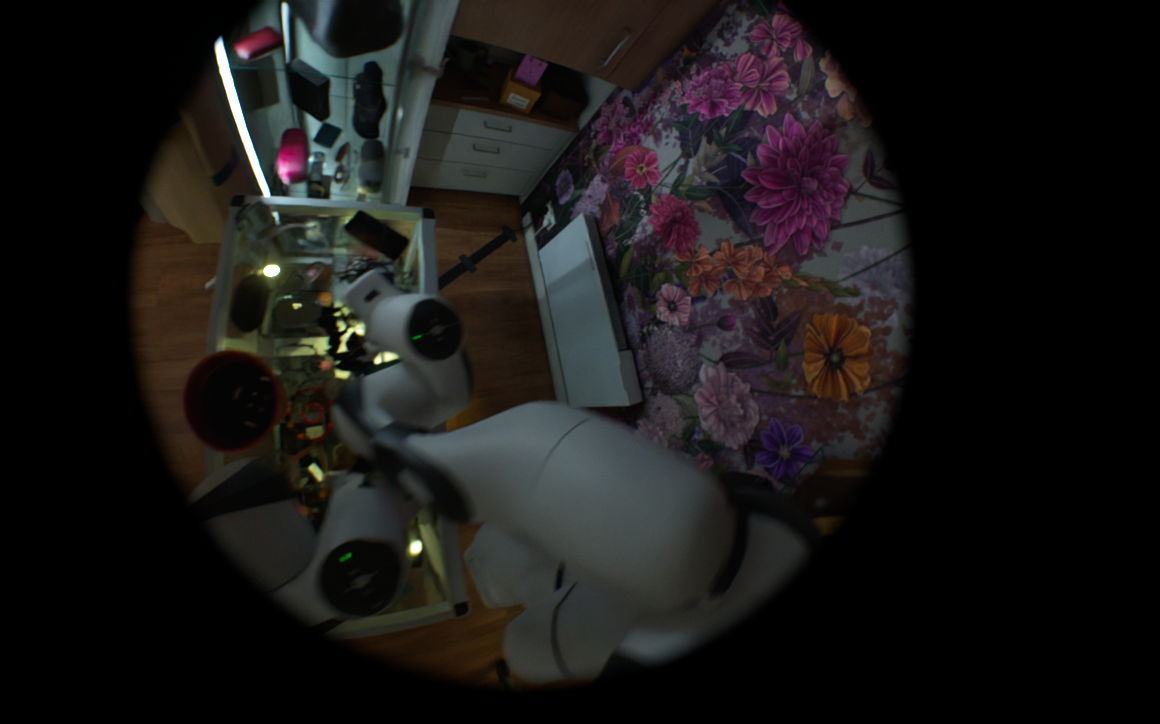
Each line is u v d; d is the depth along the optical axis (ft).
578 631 0.977
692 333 3.431
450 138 4.757
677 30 2.977
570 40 3.041
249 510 0.697
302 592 0.634
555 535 0.588
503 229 6.637
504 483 0.703
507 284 6.290
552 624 1.068
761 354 2.731
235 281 4.271
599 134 4.599
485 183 6.088
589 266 4.562
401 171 4.634
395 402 1.170
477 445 0.786
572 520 0.570
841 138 1.942
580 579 1.345
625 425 4.422
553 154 5.581
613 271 4.543
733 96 2.738
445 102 4.025
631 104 3.976
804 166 2.259
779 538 0.549
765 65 2.382
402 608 3.841
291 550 0.731
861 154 1.826
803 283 2.369
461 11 2.554
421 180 5.617
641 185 3.971
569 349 5.103
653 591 0.453
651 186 3.828
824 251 2.193
